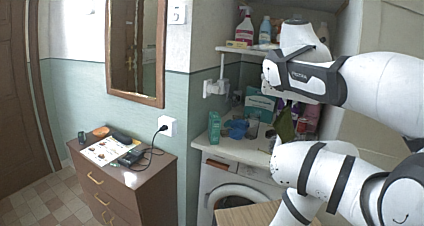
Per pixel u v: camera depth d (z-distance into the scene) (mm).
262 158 896
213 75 1074
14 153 1360
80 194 1611
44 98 1608
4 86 1192
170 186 1031
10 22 1082
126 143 1049
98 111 1298
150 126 1068
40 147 1637
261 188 1002
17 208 1198
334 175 306
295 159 385
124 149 1029
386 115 190
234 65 1329
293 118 1169
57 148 1835
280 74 386
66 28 1266
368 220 185
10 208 1161
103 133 1156
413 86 141
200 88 977
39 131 1608
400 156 509
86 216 1387
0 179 1202
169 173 993
